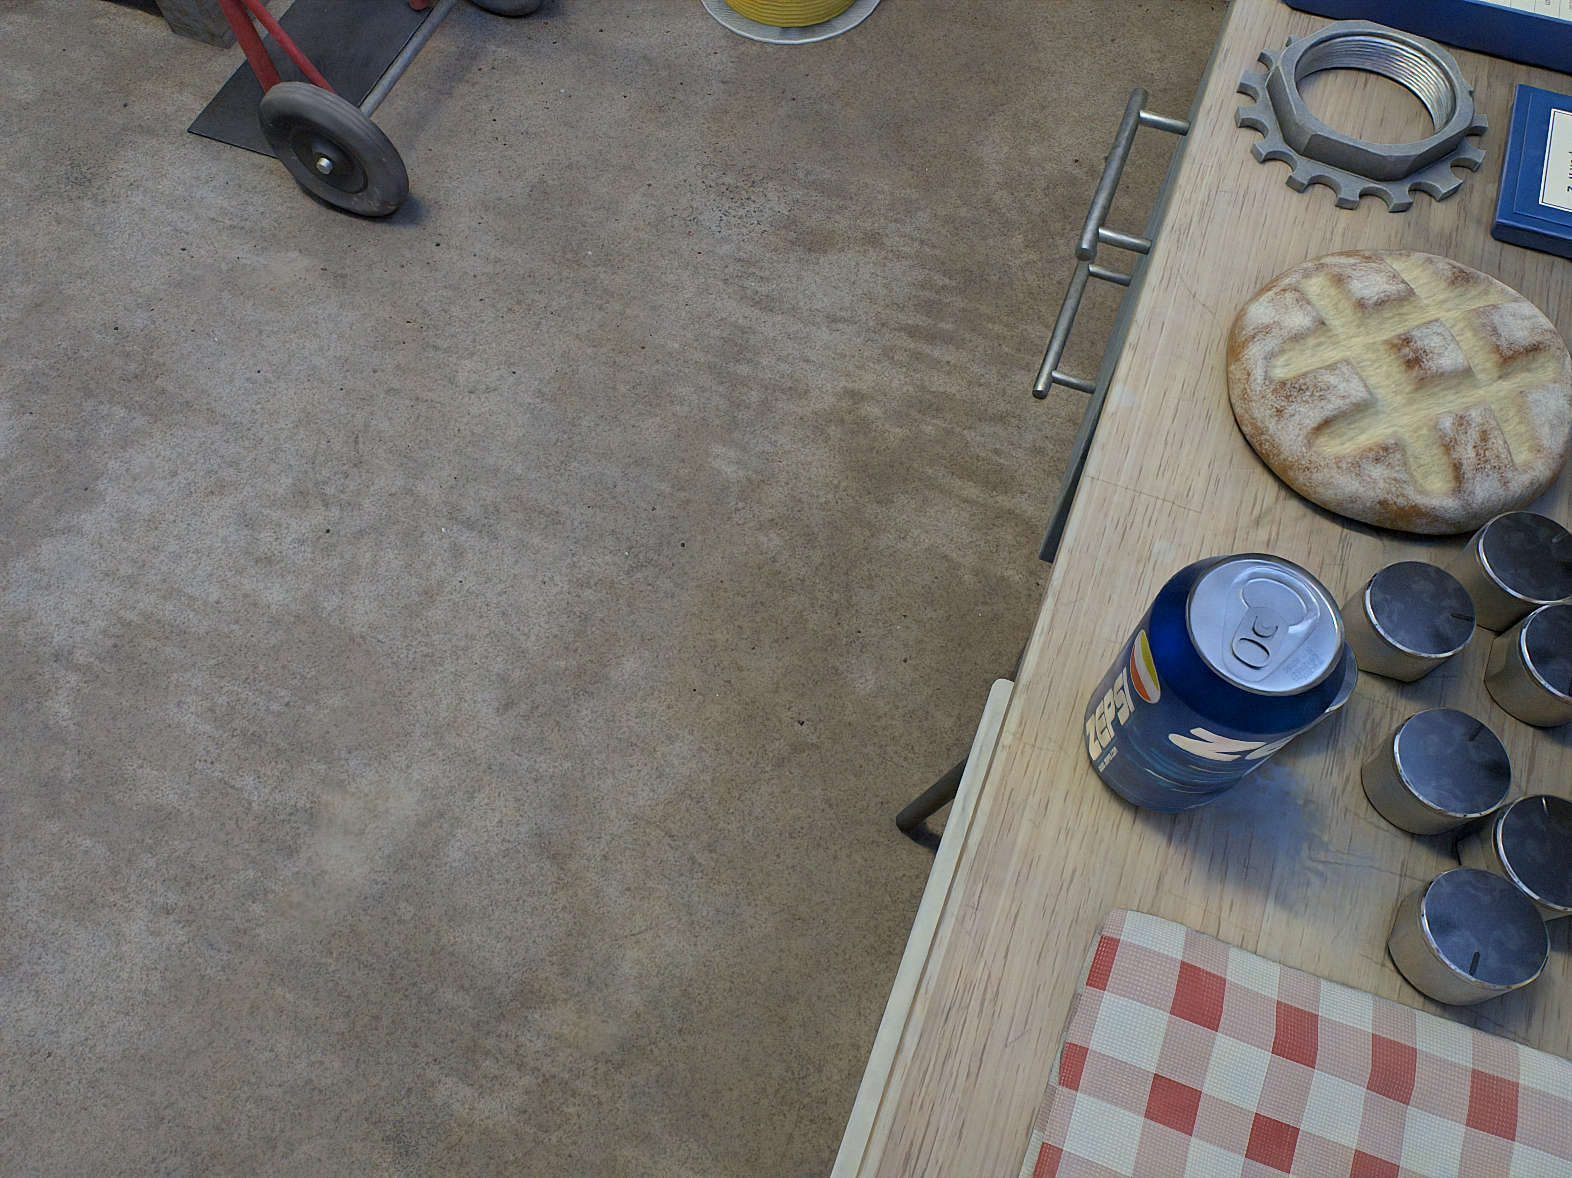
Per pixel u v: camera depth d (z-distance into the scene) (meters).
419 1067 1.114
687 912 1.176
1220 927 0.429
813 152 1.633
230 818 1.222
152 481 1.405
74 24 1.761
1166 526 0.503
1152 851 0.441
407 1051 1.120
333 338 1.497
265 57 1.471
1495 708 0.465
